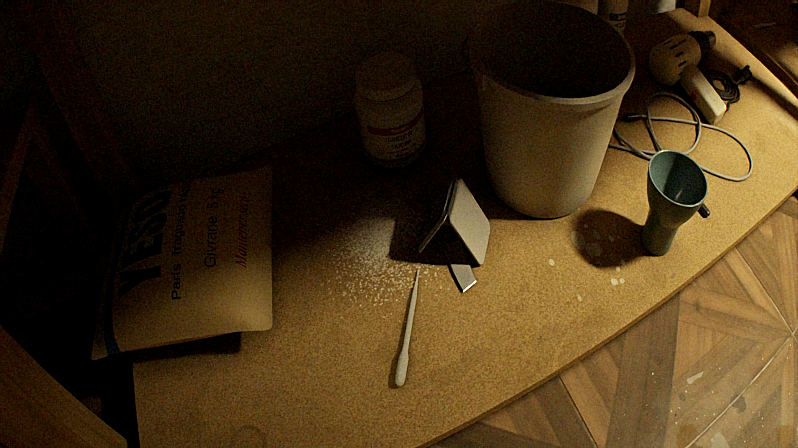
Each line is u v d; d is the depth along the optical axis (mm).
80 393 752
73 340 827
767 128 767
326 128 862
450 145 803
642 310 588
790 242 787
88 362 794
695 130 777
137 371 603
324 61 818
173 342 568
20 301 706
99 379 771
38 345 822
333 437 538
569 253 655
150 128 741
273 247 714
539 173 623
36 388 402
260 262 617
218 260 583
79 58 565
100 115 623
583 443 646
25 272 762
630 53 570
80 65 566
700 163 729
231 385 586
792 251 773
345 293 655
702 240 638
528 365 567
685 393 660
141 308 544
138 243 590
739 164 718
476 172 762
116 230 688
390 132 727
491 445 666
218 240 597
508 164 646
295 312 645
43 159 573
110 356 802
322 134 853
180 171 822
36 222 717
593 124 557
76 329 844
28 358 405
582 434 655
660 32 978
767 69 887
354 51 830
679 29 987
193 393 581
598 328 583
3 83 535
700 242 636
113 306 556
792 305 704
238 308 562
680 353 702
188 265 569
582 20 651
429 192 735
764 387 628
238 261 594
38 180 586
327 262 689
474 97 872
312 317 638
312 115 878
